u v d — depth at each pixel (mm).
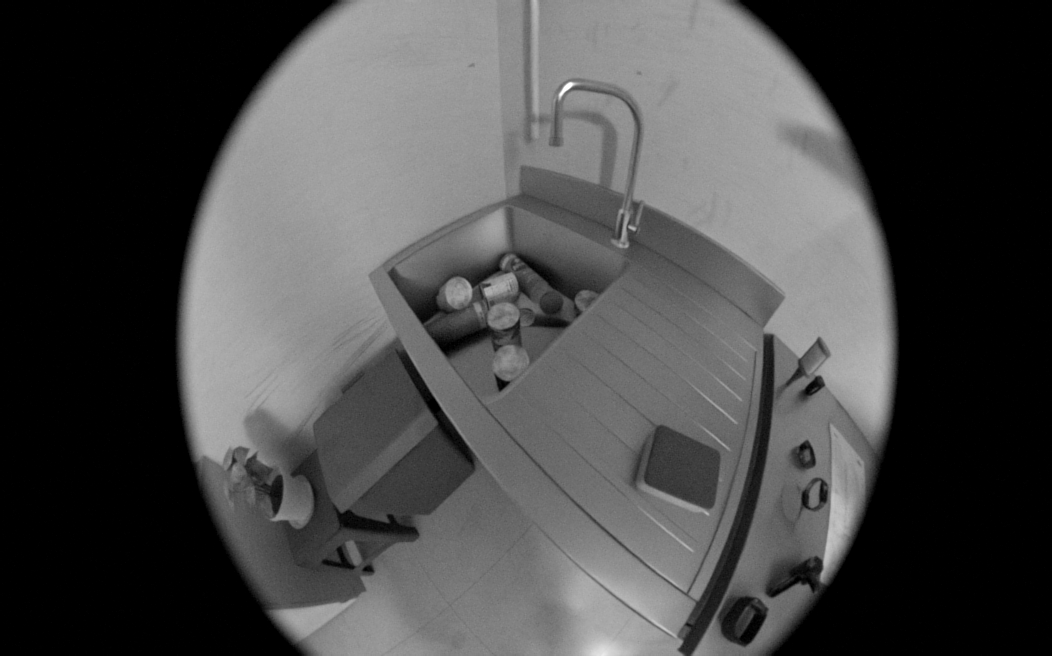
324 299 457
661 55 222
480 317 567
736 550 156
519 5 273
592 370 303
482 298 662
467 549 748
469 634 523
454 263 607
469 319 557
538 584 673
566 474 229
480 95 480
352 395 527
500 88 500
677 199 393
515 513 850
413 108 382
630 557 170
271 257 286
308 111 198
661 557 167
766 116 162
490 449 242
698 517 185
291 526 346
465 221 575
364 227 466
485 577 683
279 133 172
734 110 201
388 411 508
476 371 537
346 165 345
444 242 547
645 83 283
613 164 452
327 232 389
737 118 207
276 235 277
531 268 733
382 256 551
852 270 141
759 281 320
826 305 215
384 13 160
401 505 584
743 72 143
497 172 696
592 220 572
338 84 213
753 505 179
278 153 194
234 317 235
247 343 285
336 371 572
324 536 369
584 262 558
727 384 282
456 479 831
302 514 363
